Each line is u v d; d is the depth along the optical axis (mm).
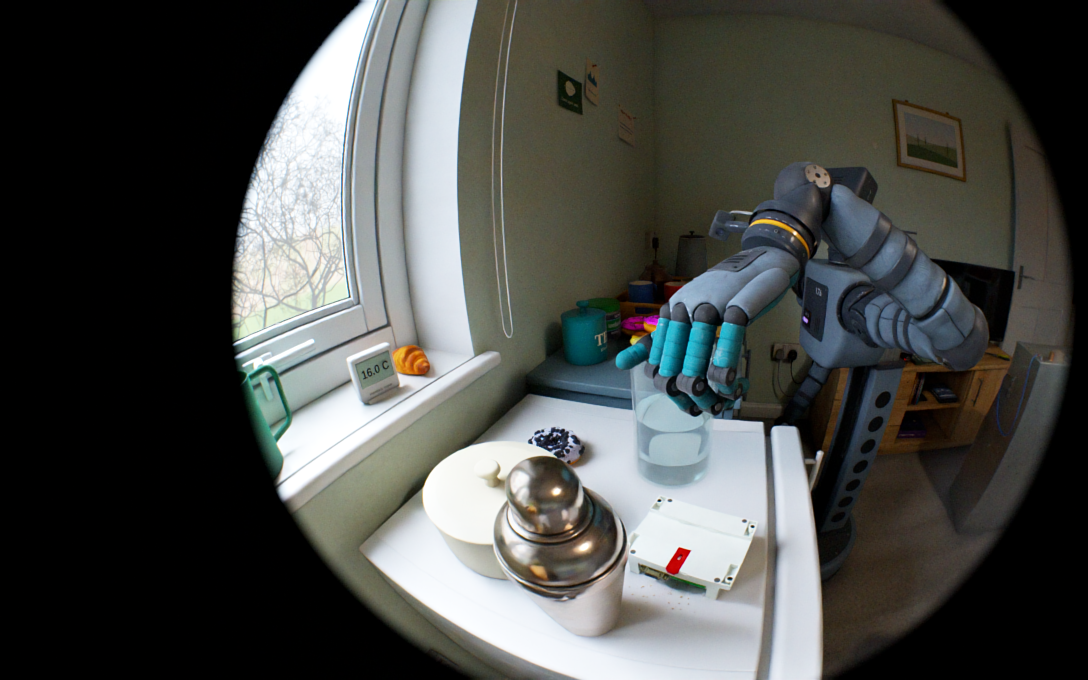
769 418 1976
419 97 467
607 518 189
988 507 713
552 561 152
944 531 844
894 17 1020
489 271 603
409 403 393
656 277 1261
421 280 559
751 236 273
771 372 1926
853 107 1443
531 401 635
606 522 185
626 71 1222
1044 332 1236
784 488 405
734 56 1521
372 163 441
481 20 428
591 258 1069
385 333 513
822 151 1560
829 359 678
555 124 772
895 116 1372
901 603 606
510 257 665
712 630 208
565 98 794
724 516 319
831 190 280
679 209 1818
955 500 948
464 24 411
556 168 809
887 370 710
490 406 611
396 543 255
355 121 382
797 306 1800
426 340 593
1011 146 1139
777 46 1445
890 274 272
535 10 571
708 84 1600
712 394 232
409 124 486
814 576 256
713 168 1721
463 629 180
